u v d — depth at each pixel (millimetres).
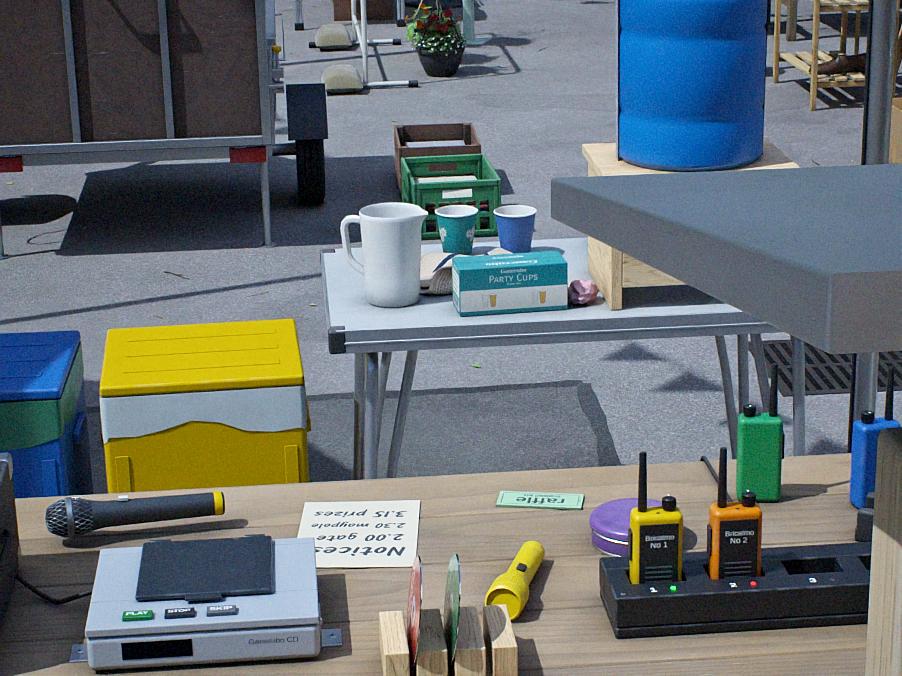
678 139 3253
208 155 6301
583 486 2539
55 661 2102
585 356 5321
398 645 2014
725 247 332
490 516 2452
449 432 4788
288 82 9277
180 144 6237
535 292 3323
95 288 6043
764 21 3264
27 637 2158
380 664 2080
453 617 2017
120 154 6273
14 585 2287
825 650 2092
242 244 6501
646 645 2110
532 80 9198
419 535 2400
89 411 4983
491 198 6485
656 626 2124
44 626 2183
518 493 2513
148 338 3617
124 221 6825
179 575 2155
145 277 6148
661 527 2128
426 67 9319
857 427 2420
